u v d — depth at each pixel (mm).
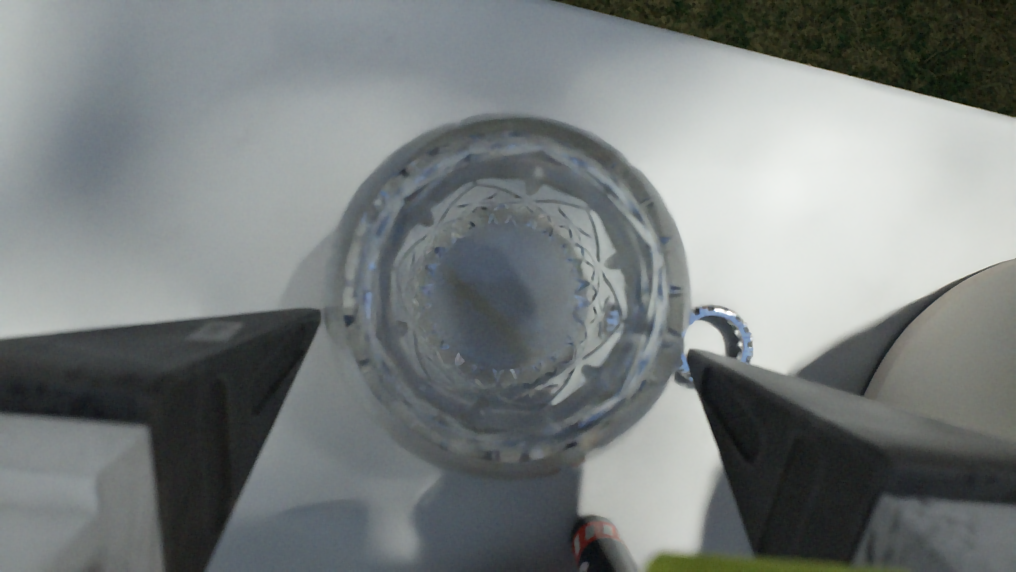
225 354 73
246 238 151
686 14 904
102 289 148
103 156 150
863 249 158
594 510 151
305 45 154
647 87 157
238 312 150
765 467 85
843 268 157
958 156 160
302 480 148
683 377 154
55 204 149
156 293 149
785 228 157
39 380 56
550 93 156
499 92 155
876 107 160
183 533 67
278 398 95
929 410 130
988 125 161
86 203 149
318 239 151
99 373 58
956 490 62
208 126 151
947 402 127
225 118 152
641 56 157
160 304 149
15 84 150
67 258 148
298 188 152
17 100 150
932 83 916
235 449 79
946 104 161
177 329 82
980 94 919
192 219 150
